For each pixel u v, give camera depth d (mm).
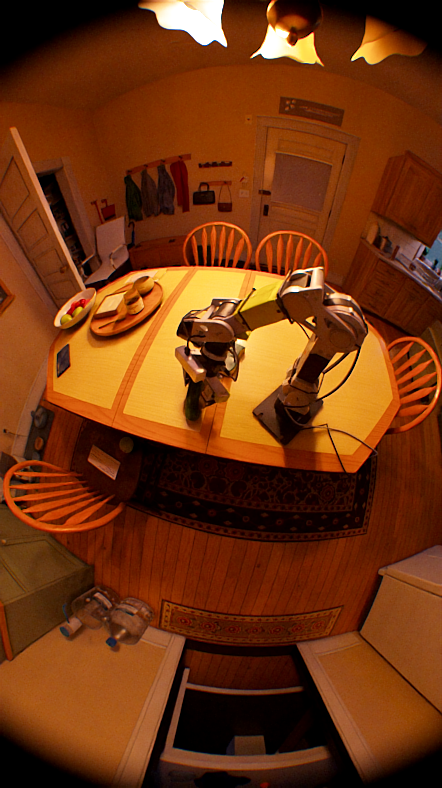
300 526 1012
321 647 378
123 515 1005
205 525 1021
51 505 349
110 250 1408
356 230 1220
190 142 514
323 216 1236
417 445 1203
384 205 631
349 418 532
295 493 1109
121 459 760
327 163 551
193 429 515
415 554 708
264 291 268
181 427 516
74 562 648
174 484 1123
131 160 592
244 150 622
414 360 587
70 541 817
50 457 1103
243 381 574
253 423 524
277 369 593
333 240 1504
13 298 639
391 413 541
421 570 404
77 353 627
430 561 439
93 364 600
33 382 1194
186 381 525
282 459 486
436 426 1275
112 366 594
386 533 900
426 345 501
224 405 544
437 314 1172
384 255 1096
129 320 637
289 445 501
